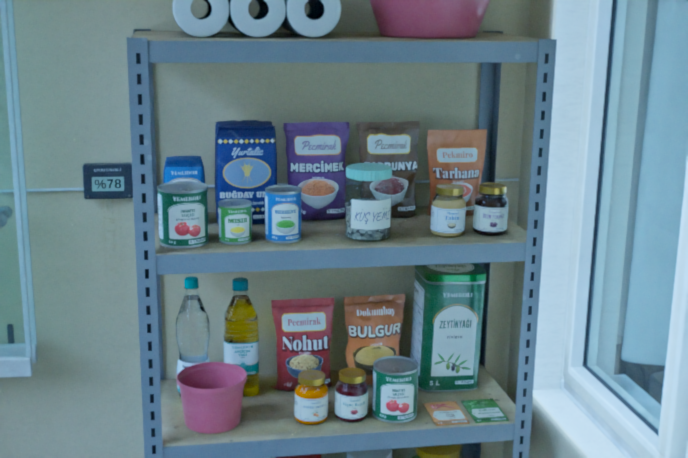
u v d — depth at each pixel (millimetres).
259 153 2068
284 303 2220
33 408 2290
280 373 2239
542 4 2179
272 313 2213
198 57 1791
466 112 2293
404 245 1960
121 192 2168
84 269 2228
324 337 2224
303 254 1923
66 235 2201
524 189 2328
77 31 2094
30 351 2092
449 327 2220
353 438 2045
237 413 2054
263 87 2194
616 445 2054
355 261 1946
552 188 2219
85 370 2289
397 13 1925
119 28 2108
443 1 1888
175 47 1779
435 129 2290
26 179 2154
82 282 2235
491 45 1882
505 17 2252
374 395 2113
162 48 1776
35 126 2129
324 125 2131
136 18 2109
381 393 2089
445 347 2231
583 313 2260
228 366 2127
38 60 2095
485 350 2404
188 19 1834
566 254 2267
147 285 1881
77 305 2246
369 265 1953
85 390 2302
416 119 2276
